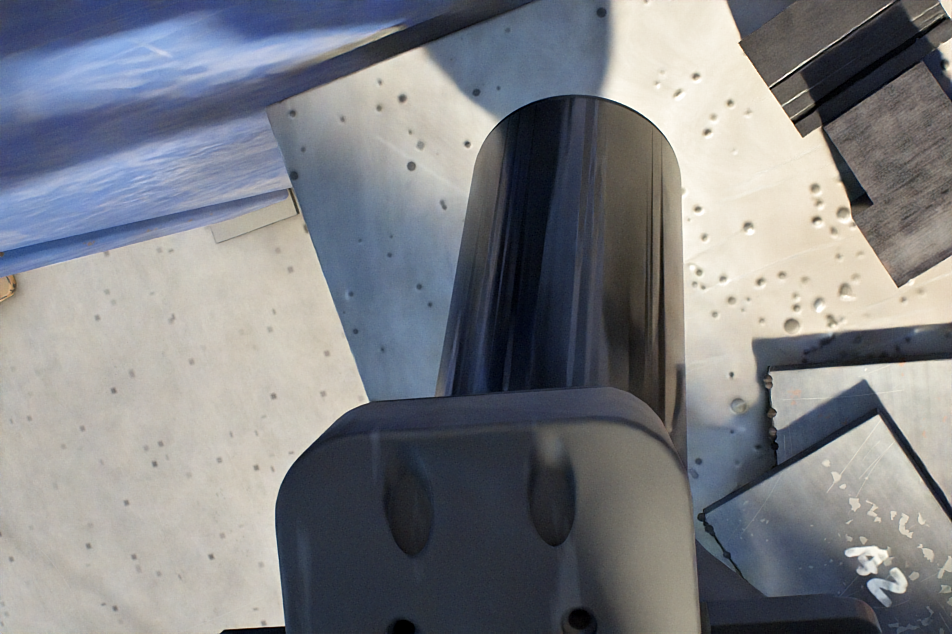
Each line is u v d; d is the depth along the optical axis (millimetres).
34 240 936
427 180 511
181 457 1555
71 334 1564
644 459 143
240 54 456
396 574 147
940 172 412
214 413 1532
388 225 519
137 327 1538
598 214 373
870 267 472
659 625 145
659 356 345
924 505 463
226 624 1581
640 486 144
